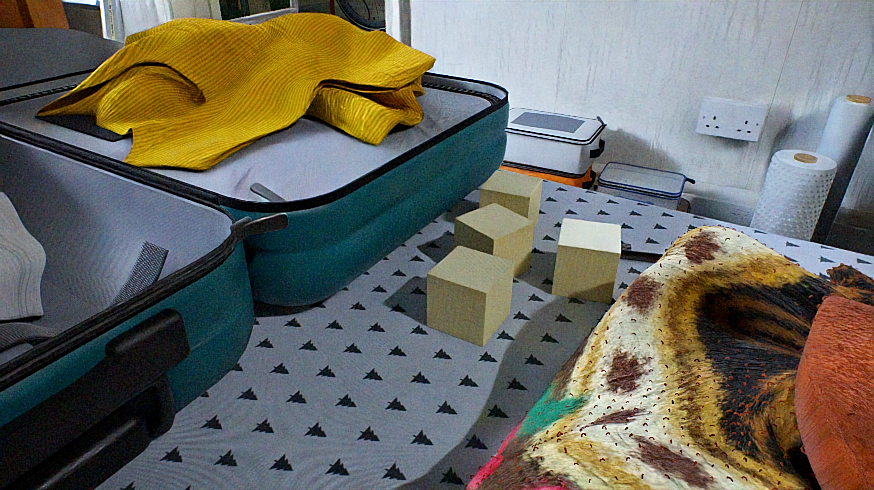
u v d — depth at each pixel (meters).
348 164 0.495
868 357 0.228
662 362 0.321
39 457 0.255
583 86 1.604
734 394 0.279
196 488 0.333
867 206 1.429
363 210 0.447
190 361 0.337
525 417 0.322
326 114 0.574
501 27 1.632
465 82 0.694
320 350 0.438
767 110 1.433
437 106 0.642
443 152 0.531
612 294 0.488
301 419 0.379
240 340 0.373
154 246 0.449
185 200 0.409
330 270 0.438
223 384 0.406
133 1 2.206
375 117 0.536
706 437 0.255
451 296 0.436
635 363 0.323
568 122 1.549
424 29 1.737
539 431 0.301
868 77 1.315
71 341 0.272
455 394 0.400
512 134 1.520
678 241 0.368
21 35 0.864
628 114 1.584
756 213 1.379
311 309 0.482
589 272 0.484
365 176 0.441
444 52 1.741
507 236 0.495
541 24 1.580
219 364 0.360
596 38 1.534
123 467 0.345
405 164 0.484
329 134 0.559
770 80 1.402
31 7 1.160
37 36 0.864
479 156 0.604
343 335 0.453
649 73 1.515
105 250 0.484
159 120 0.540
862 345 0.233
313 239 0.417
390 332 0.457
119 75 0.587
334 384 0.407
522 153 1.528
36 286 0.436
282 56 0.599
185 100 0.602
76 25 2.407
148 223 0.446
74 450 0.301
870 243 1.446
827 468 0.205
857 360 0.228
